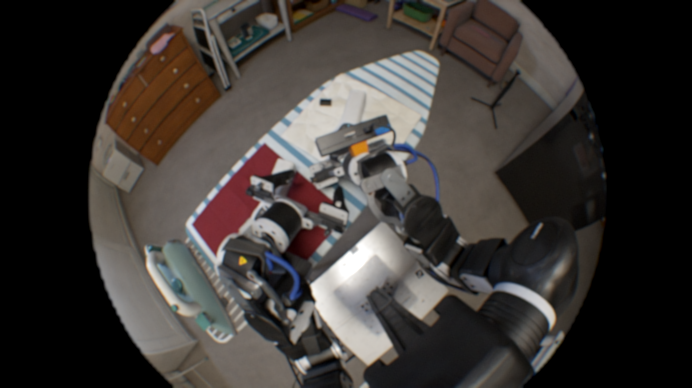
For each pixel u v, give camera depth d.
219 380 1.018
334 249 1.324
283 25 1.698
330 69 1.741
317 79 1.706
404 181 0.291
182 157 1.511
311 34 1.912
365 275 0.826
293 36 1.909
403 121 0.581
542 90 1.667
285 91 1.671
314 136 0.567
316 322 0.297
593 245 1.245
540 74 1.542
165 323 0.952
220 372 1.045
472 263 0.275
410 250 0.367
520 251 0.183
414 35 1.927
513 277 0.168
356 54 1.803
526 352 0.108
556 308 0.131
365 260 0.852
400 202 0.294
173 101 1.282
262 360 1.105
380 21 1.998
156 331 0.794
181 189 1.432
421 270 0.838
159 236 1.322
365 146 0.356
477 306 1.204
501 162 1.499
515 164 1.228
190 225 0.499
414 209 0.301
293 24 1.824
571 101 0.672
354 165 0.362
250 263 0.233
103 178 1.124
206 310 0.395
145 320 0.768
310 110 0.591
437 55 1.834
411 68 0.648
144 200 1.404
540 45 1.211
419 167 1.477
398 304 0.448
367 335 0.765
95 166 0.911
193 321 1.154
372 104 0.597
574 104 0.562
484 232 1.346
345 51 1.817
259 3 1.558
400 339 0.311
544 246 0.155
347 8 2.001
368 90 0.613
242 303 0.233
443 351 0.149
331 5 2.009
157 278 0.335
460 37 1.451
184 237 1.328
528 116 1.659
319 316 0.315
